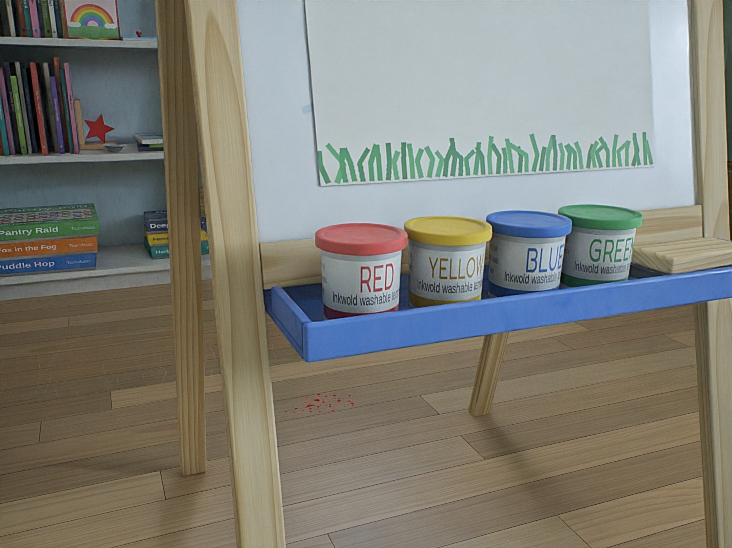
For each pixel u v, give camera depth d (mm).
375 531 965
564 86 683
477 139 649
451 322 519
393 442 1194
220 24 552
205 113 550
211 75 551
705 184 751
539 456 1156
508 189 666
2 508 1014
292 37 580
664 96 732
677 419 1285
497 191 661
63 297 1936
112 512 1004
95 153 1899
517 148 666
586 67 692
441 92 633
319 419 1270
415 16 620
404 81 619
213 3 549
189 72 785
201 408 1034
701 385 777
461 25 638
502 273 576
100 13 1829
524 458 1149
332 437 1209
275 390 1384
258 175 574
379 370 1479
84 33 1826
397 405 1326
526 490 1062
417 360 1532
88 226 1926
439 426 1249
